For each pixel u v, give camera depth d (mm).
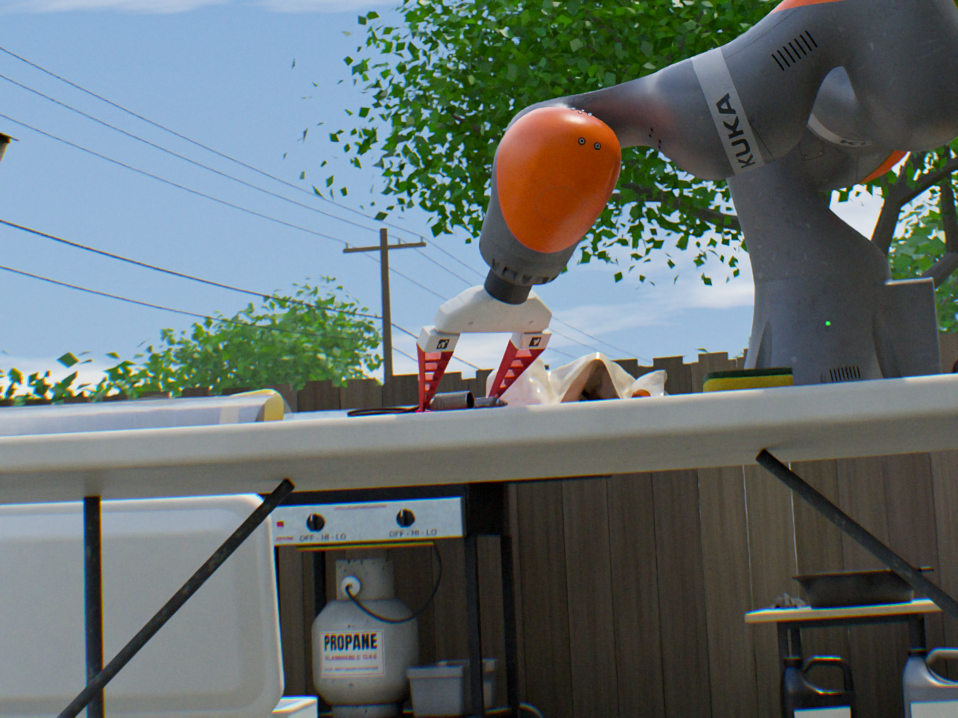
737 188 2539
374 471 2505
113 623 3202
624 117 2247
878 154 2471
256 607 3217
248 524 2577
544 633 6250
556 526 6324
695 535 6231
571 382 2469
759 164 2181
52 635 3202
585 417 2160
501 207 2189
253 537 3217
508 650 5899
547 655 6231
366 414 2321
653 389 2408
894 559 2407
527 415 2173
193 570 3201
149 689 3204
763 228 2505
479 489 5741
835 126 2319
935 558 6068
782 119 2148
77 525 3209
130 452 2253
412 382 6530
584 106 2263
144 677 3203
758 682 6084
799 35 2151
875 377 2408
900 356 2442
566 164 2138
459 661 5927
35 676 3203
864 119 2211
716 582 6183
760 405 2126
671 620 6182
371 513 5608
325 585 6073
